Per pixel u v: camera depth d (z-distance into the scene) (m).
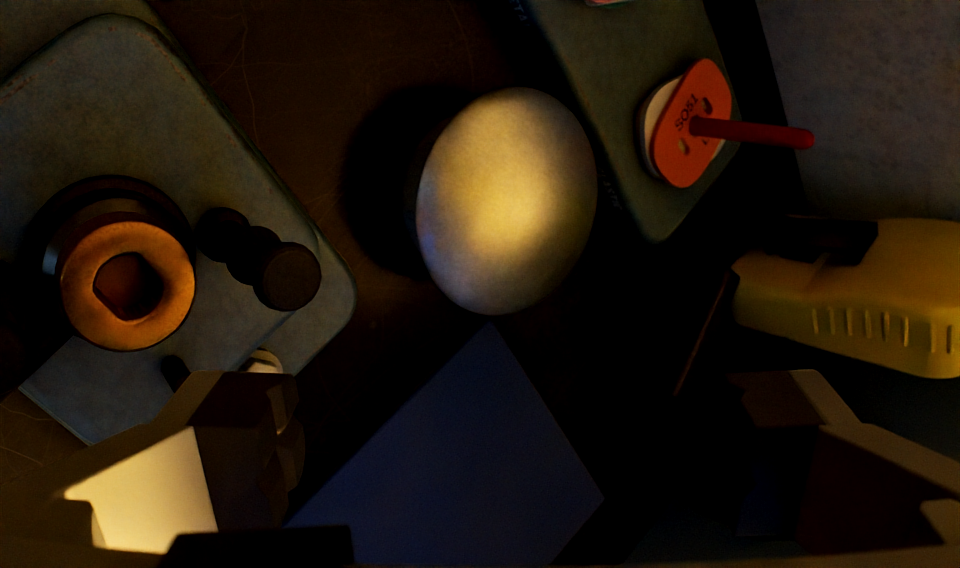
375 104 0.202
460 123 0.190
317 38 0.186
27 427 0.163
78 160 0.137
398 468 0.237
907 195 0.316
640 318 0.288
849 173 0.335
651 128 0.246
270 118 0.184
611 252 0.282
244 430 0.083
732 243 0.336
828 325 0.289
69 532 0.061
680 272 0.281
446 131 0.189
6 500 0.065
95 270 0.121
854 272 0.283
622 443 0.321
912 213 0.321
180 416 0.084
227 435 0.083
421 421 0.238
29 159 0.131
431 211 0.190
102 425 0.153
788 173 0.355
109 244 0.122
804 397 0.087
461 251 0.196
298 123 0.189
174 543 0.050
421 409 0.237
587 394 0.296
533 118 0.200
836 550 0.080
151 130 0.145
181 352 0.161
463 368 0.244
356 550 0.235
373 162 0.207
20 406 0.161
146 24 0.140
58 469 0.071
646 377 0.276
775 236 0.318
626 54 0.237
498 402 0.258
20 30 0.134
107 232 0.121
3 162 0.128
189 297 0.134
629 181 0.254
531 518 0.288
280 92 0.184
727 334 0.355
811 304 0.290
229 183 0.158
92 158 0.138
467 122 0.190
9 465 0.162
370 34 0.195
